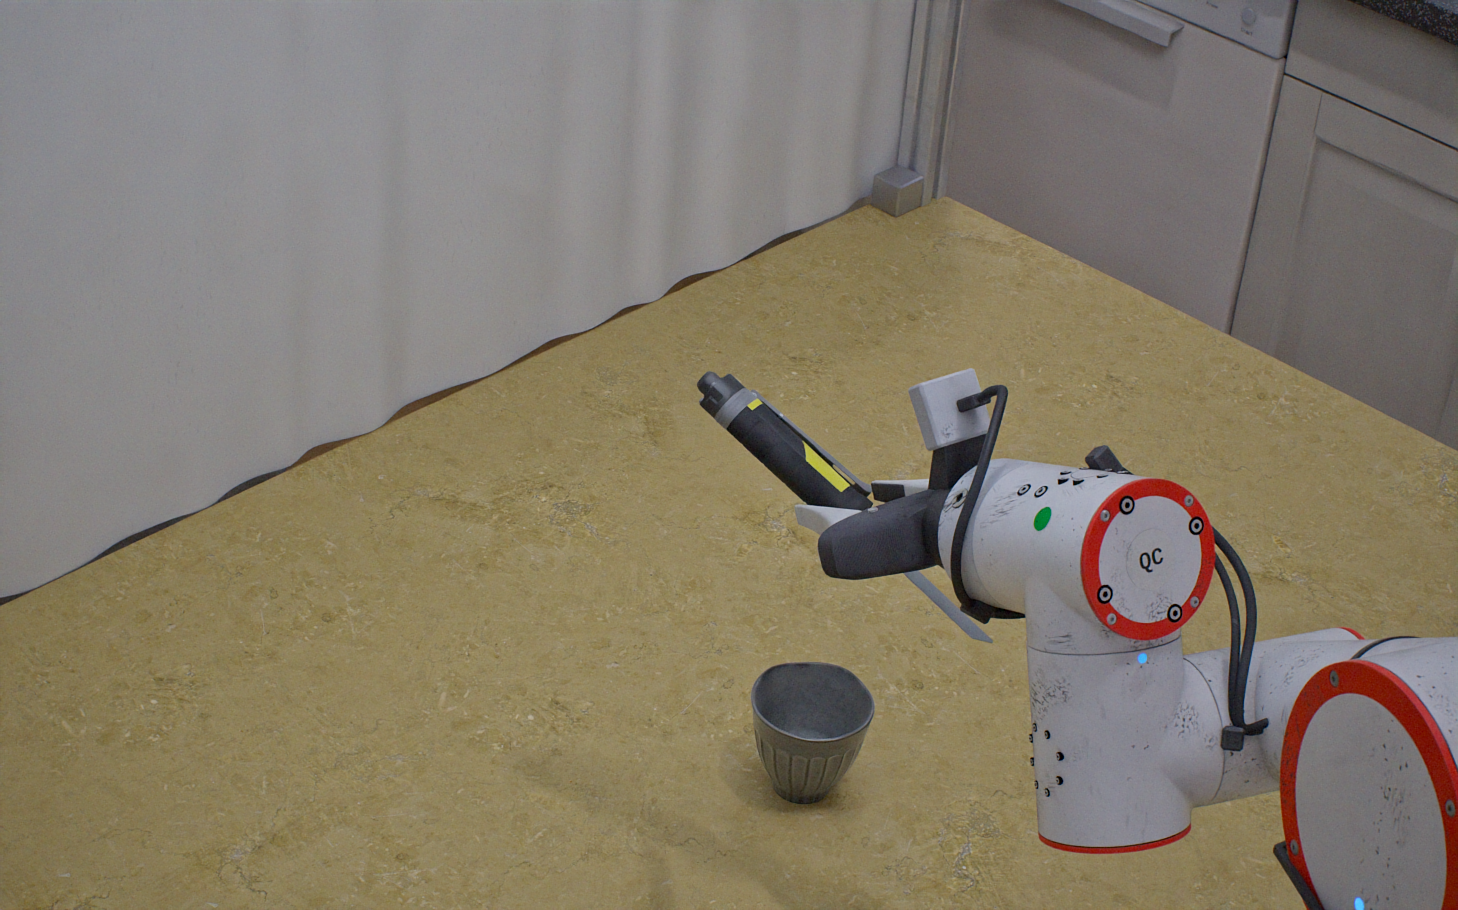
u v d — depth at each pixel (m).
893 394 2.106
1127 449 2.059
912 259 2.316
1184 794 1.156
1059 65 3.153
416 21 1.835
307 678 1.722
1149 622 1.125
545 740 1.685
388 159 1.871
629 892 1.563
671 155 2.136
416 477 1.946
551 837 1.602
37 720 1.657
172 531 1.859
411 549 1.863
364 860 1.569
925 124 2.362
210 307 1.799
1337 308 2.987
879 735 1.717
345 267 1.893
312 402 1.946
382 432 1.997
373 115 1.833
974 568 1.200
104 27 1.605
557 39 1.964
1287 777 0.818
